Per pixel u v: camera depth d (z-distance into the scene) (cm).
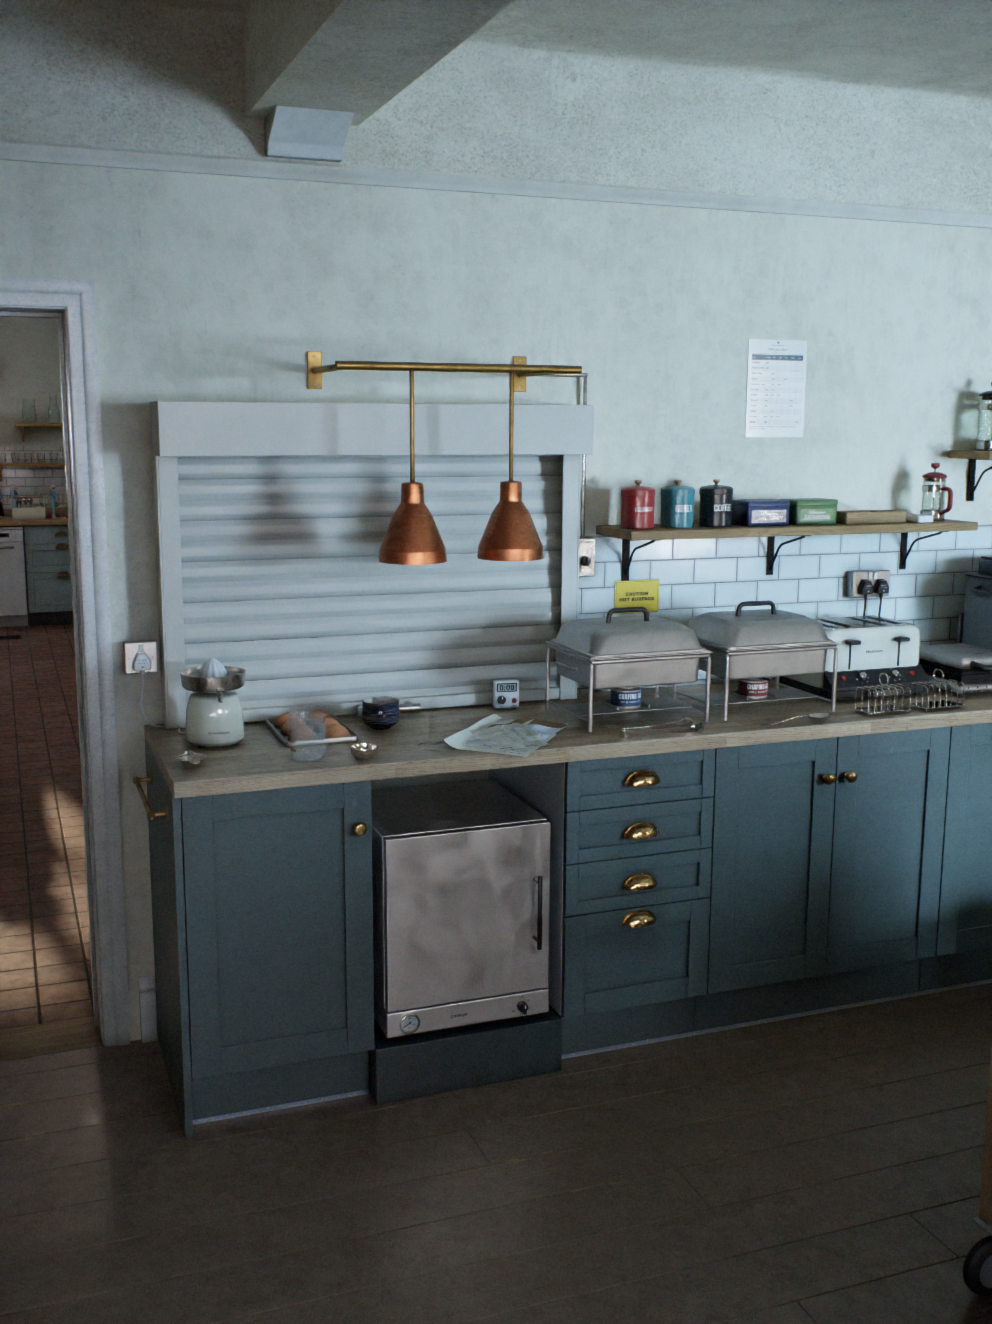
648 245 387.2
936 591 443.9
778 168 397.8
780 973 376.3
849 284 413.2
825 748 368.8
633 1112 334.8
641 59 374.7
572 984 352.5
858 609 434.0
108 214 334.0
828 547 425.8
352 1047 332.8
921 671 402.5
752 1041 373.6
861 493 427.7
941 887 392.0
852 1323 256.6
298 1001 326.4
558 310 380.7
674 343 395.4
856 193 408.7
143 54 330.7
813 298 409.5
